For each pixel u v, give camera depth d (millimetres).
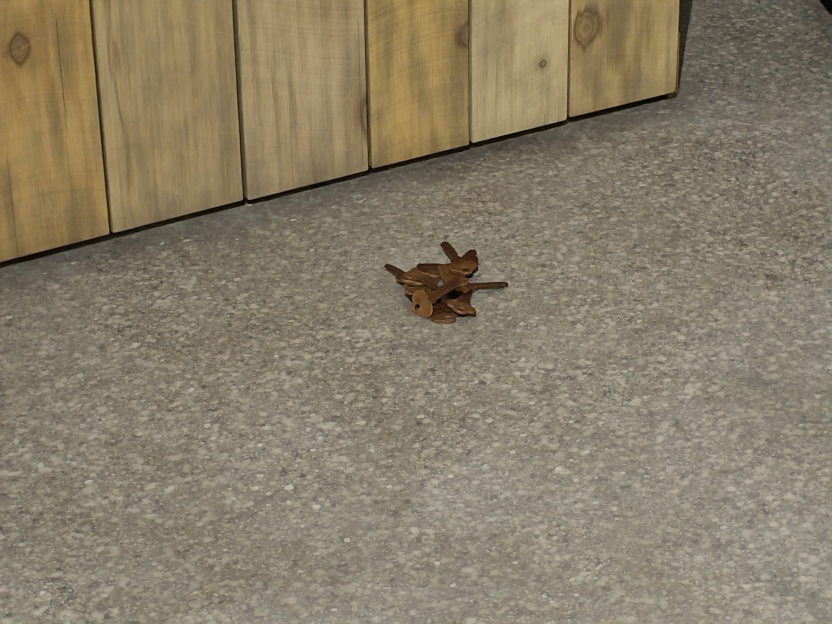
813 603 1444
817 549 1498
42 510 1556
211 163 1927
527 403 1676
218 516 1547
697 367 1719
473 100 2039
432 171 2042
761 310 1799
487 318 1794
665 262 1876
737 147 2081
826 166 2042
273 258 1893
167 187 1915
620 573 1479
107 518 1546
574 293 1829
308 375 1718
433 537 1521
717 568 1482
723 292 1827
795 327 1773
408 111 2006
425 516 1544
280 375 1719
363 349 1753
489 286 1831
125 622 1438
